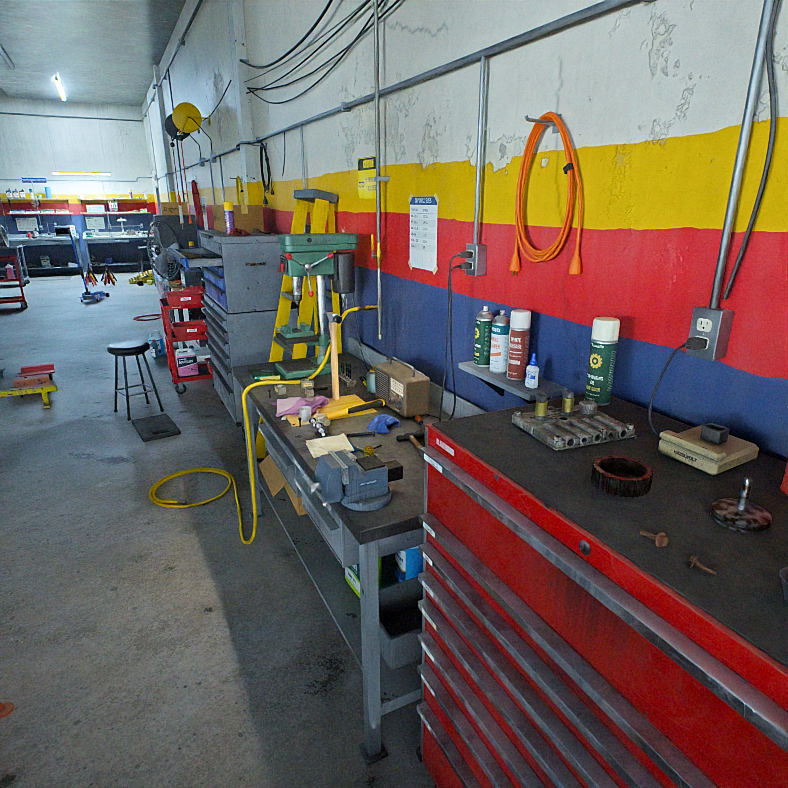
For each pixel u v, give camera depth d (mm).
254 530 2919
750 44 1139
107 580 2754
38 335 7741
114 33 7880
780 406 1188
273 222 4577
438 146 2220
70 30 7745
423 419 2321
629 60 1393
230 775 1821
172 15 7110
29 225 13697
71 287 11986
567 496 1017
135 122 14051
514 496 1066
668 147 1333
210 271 4266
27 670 2231
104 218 14347
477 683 1245
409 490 1755
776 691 654
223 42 5216
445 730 1513
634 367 1516
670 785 821
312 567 2489
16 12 7010
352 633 2111
